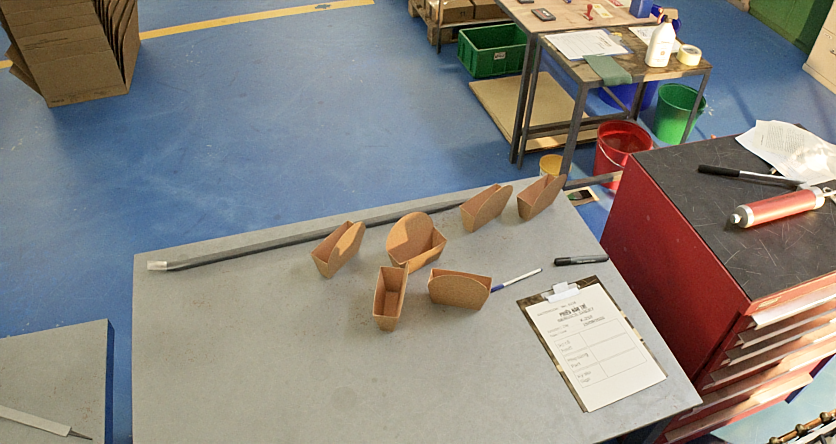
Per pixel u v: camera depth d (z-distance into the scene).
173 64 3.757
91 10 3.046
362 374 1.262
